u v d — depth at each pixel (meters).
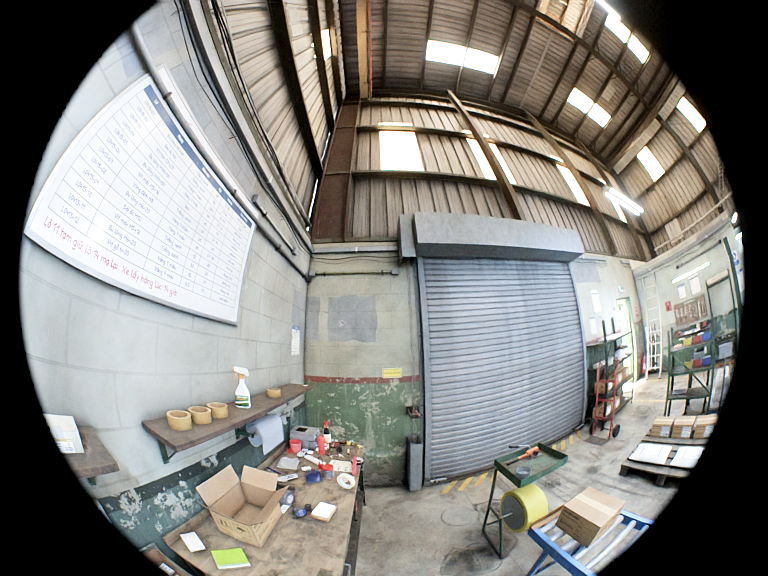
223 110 0.591
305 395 1.996
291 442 1.312
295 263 1.929
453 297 2.319
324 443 1.464
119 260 0.280
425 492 1.443
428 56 3.318
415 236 2.234
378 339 2.219
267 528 0.343
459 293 2.342
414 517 1.043
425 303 2.265
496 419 1.851
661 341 1.370
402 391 2.040
